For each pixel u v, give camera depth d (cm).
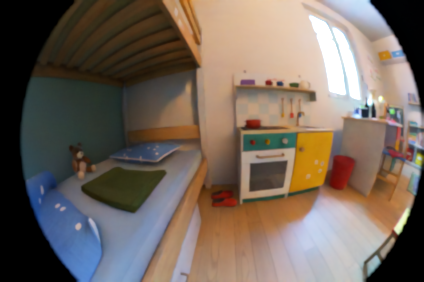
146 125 109.9
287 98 96.7
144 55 59.7
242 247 46.9
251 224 63.6
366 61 69.1
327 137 70.3
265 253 40.3
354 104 92.2
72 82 32.2
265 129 75.4
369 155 47.4
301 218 58.2
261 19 81.6
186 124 108.2
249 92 97.7
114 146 89.9
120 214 23.1
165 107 105.6
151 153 65.0
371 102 49.5
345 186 68.0
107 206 24.3
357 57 77.1
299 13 72.3
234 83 96.7
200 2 77.5
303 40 83.3
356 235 21.5
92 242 7.7
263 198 86.1
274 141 73.1
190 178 65.2
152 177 44.6
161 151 70.5
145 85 101.5
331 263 17.2
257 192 80.8
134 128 111.1
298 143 72.4
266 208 76.8
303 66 90.9
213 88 100.9
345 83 97.3
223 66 96.3
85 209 17.7
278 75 92.9
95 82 55.6
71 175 35.3
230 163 113.9
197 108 104.9
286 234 49.5
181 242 32.9
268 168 90.3
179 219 36.4
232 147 110.7
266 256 38.3
